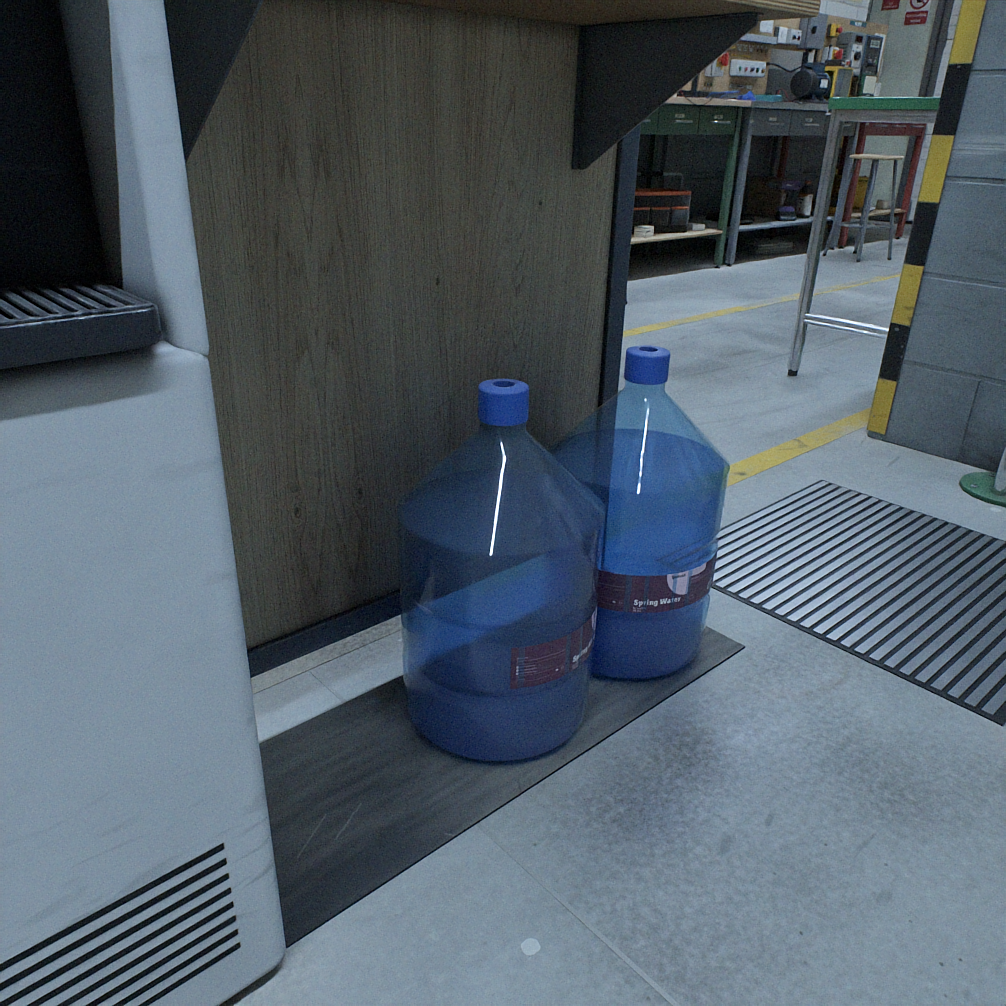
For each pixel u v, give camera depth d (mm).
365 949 861
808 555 1657
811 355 3110
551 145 1158
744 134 4688
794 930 891
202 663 642
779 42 5194
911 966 856
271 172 907
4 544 516
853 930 893
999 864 977
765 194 5529
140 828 654
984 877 959
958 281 2032
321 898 911
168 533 587
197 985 753
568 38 1116
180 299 542
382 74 956
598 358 1376
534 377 1290
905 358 2174
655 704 1225
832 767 1118
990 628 1433
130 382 534
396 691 1240
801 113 4956
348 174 969
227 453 984
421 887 931
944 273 2049
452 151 1053
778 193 5483
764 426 2371
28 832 592
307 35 884
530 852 978
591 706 1218
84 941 654
